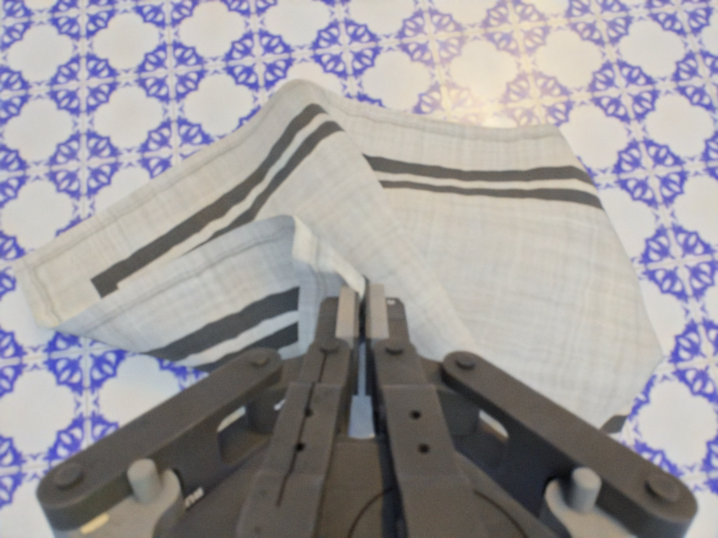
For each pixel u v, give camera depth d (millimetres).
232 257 180
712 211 231
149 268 224
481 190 218
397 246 182
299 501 73
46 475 86
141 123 244
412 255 182
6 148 241
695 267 224
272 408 119
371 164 235
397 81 249
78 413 209
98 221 230
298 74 250
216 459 107
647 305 220
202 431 101
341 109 243
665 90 248
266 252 176
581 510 86
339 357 120
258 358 117
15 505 200
